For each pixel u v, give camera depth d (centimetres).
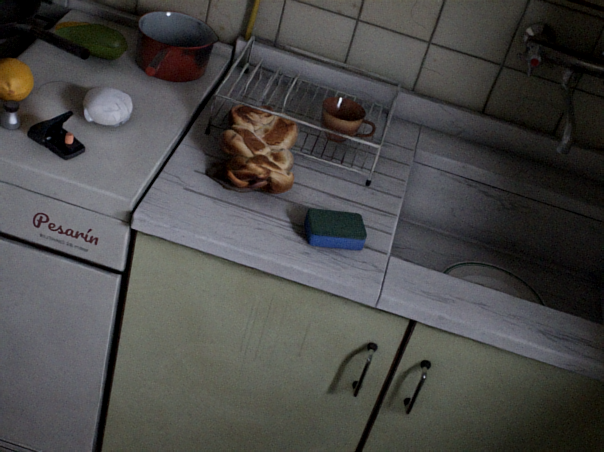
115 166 157.1
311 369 165.3
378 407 167.0
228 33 195.4
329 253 154.6
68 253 160.1
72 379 177.7
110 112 162.3
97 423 185.3
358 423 170.4
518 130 191.7
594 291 193.4
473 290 155.9
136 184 154.6
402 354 158.7
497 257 194.8
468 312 151.1
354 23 188.3
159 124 170.1
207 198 158.6
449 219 195.5
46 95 169.0
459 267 185.7
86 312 166.8
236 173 157.7
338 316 157.0
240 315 161.5
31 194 154.5
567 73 177.6
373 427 170.2
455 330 150.2
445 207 194.0
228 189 162.0
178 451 185.5
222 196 160.0
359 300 150.9
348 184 172.0
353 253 156.1
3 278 166.3
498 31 182.9
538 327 152.3
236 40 196.0
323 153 178.3
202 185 161.2
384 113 196.0
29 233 159.5
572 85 186.1
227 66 195.9
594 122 189.5
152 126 169.1
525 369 155.0
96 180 152.9
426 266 186.7
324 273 150.3
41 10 198.9
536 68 185.7
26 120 161.5
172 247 156.1
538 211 189.9
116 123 164.8
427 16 184.2
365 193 170.9
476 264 187.7
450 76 190.4
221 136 164.1
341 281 149.8
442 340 155.2
